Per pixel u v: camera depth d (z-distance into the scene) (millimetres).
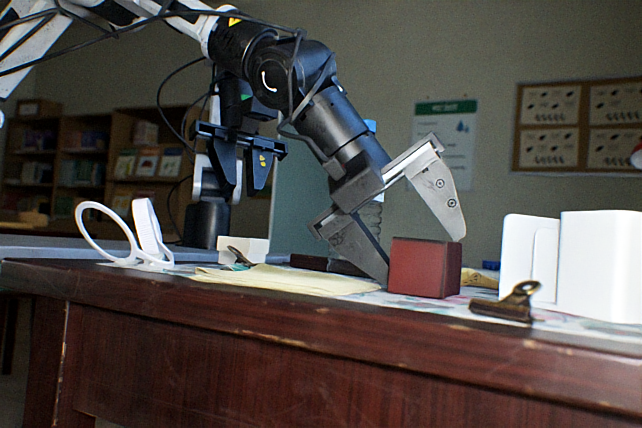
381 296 481
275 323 397
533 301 502
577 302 457
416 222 3968
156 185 4818
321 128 531
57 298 560
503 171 3695
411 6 4133
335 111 530
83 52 6027
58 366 550
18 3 651
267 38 551
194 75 5180
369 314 363
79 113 5976
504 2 3790
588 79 3471
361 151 495
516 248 550
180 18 583
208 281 480
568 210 3478
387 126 4147
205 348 483
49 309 565
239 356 464
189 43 5247
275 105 545
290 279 524
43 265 536
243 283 467
